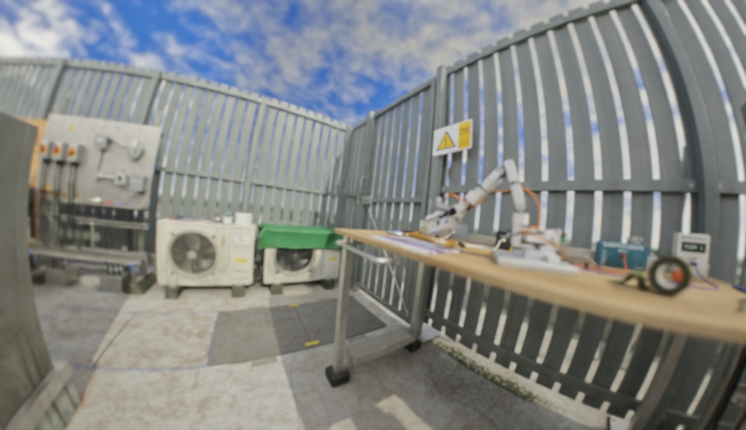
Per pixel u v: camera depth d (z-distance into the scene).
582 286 0.230
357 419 0.605
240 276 1.485
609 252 0.401
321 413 0.609
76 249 0.715
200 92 1.524
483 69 1.075
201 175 1.619
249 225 1.631
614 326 0.481
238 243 1.489
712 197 0.209
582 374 0.525
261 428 0.479
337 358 0.795
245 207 1.861
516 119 0.914
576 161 0.678
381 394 0.752
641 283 0.194
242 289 1.473
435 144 1.277
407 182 1.561
